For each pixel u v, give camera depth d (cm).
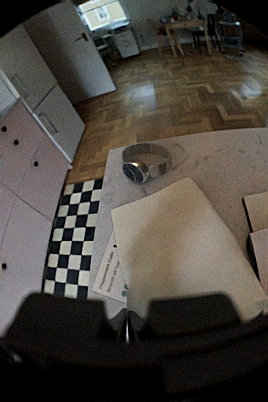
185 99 182.4
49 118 144.3
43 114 129.3
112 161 27.8
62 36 165.6
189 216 18.0
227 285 13.0
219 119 151.0
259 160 19.9
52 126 141.0
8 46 82.0
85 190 155.7
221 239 15.5
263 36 222.7
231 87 174.2
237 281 12.5
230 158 21.5
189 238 17.0
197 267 15.6
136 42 310.2
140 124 179.8
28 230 114.6
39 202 129.5
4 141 98.0
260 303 11.3
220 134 24.1
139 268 15.5
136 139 168.9
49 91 145.9
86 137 199.4
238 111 149.6
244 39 274.9
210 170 21.6
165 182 22.8
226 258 14.4
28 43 102.7
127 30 272.6
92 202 146.2
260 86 162.7
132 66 297.2
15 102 102.4
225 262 14.2
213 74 201.2
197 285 14.7
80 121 196.6
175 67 241.9
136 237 19.9
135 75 262.5
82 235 133.1
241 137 22.6
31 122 123.5
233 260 13.8
